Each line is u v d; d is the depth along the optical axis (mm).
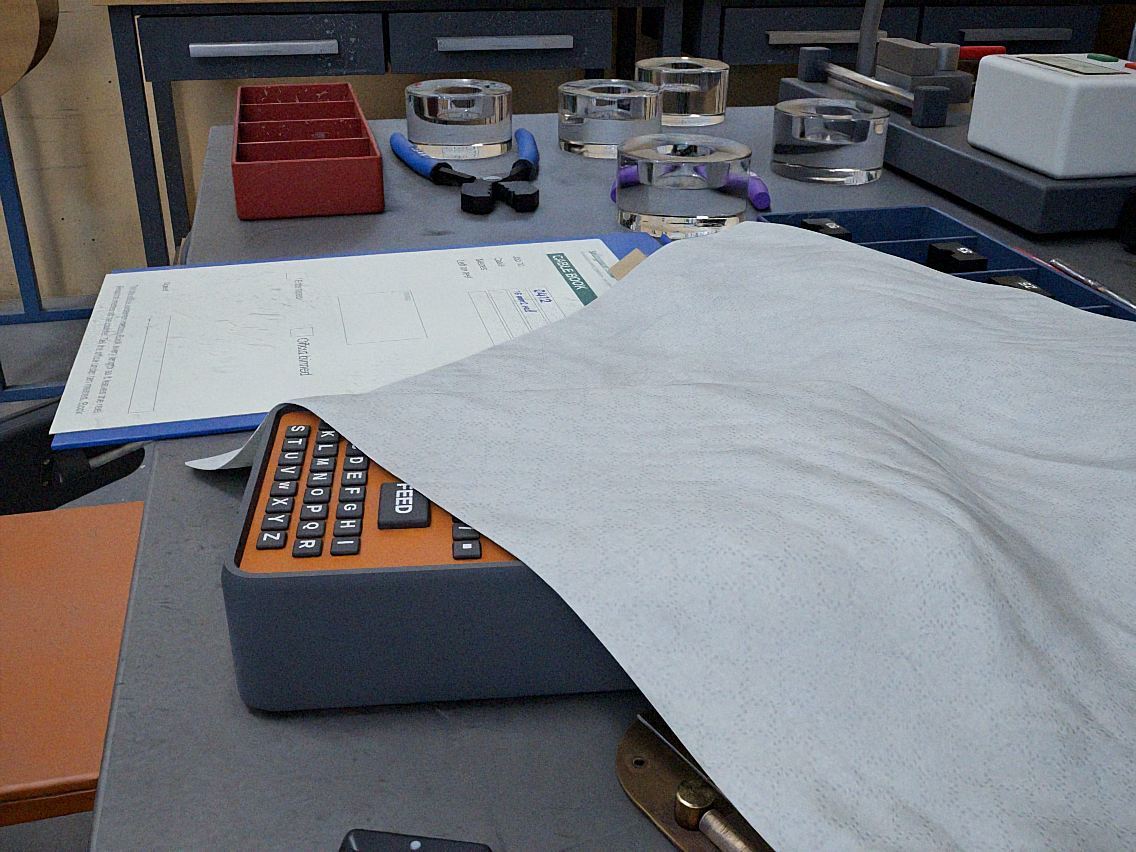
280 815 287
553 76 3289
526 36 2474
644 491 340
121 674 336
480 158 936
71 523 1084
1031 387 469
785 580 308
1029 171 757
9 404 2568
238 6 2335
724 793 276
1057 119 723
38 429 1482
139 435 470
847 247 625
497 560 313
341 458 366
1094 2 2814
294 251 705
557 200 821
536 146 938
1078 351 494
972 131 814
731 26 2594
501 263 673
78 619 947
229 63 2362
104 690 866
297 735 314
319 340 563
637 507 331
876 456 359
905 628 307
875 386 488
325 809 289
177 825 283
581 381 517
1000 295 564
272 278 646
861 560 313
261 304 608
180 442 471
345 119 893
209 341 561
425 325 582
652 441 371
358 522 327
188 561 391
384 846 260
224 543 402
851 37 2642
